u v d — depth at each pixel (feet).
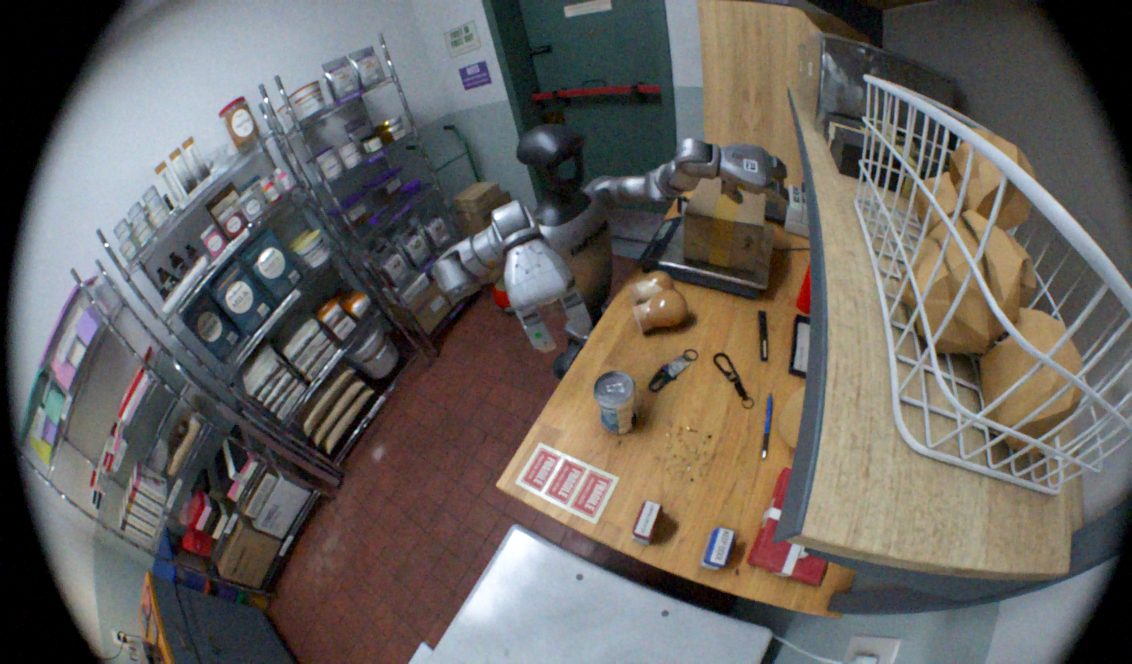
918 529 0.268
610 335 2.466
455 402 5.989
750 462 1.696
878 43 1.338
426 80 5.465
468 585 3.874
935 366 0.277
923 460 0.325
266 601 3.359
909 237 0.622
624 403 1.697
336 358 4.630
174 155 1.359
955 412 0.344
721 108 3.035
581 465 1.878
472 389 6.117
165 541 1.886
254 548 3.277
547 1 4.111
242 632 2.087
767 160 1.382
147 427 2.101
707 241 2.346
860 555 0.302
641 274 2.844
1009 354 0.225
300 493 4.292
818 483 0.365
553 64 5.301
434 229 5.879
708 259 2.466
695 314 2.457
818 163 0.985
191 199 1.820
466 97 5.862
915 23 0.692
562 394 2.214
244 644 1.881
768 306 2.384
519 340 6.702
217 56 1.470
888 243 0.618
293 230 4.373
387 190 5.248
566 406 2.151
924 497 0.291
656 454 1.845
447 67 5.318
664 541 1.527
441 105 6.132
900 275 0.542
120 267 1.055
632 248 8.012
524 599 1.553
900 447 0.352
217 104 2.017
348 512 4.759
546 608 1.507
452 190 7.470
